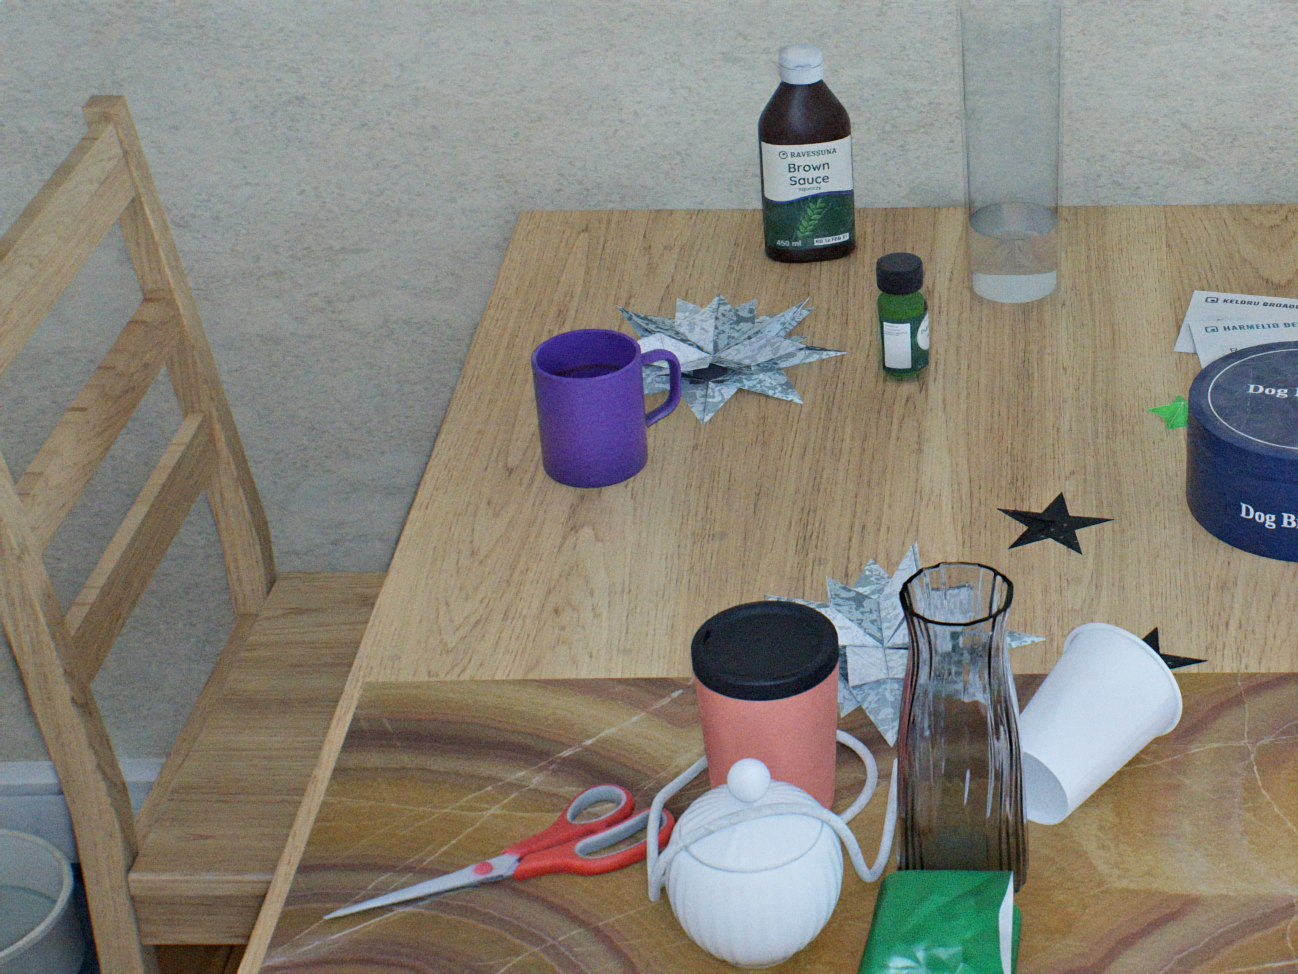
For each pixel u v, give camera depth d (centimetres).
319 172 264.0
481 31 257.5
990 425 225.1
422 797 184.3
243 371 273.6
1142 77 259.0
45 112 261.6
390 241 267.2
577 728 190.5
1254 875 176.1
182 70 259.6
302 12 256.9
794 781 176.5
